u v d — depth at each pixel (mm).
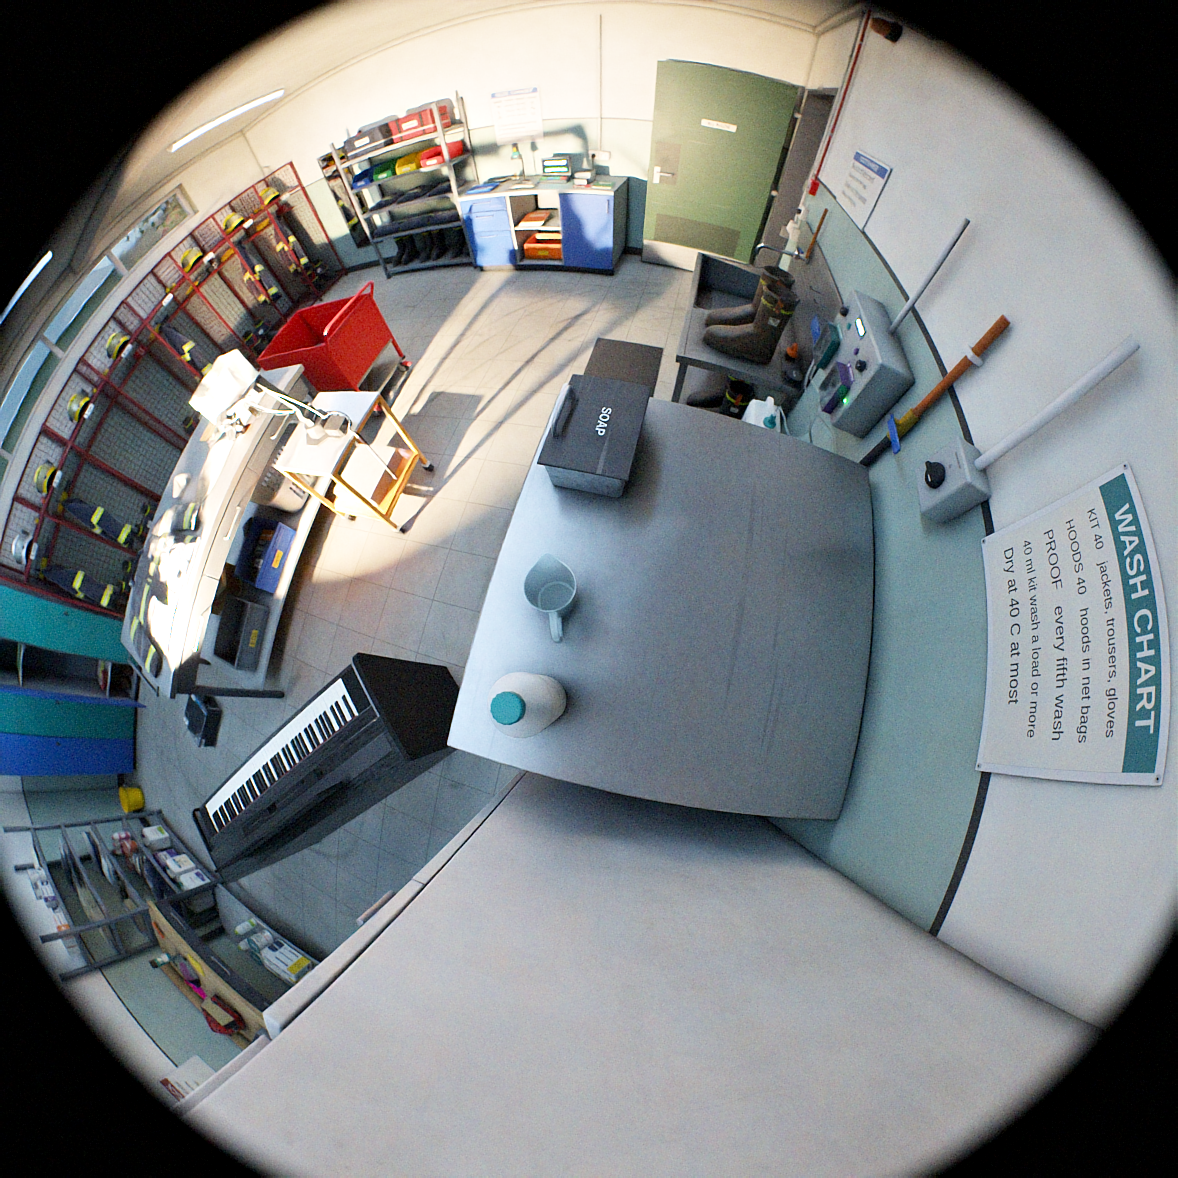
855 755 619
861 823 521
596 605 640
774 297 927
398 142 1108
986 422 356
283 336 1569
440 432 2133
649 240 2339
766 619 634
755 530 670
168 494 1134
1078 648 184
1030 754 225
